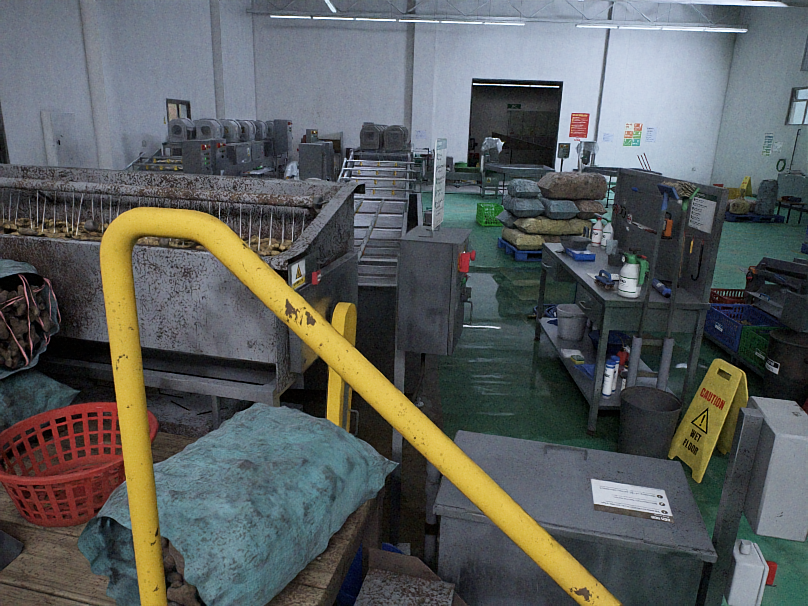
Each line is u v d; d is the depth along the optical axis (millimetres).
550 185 8060
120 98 10782
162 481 1207
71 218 2506
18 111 8023
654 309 3356
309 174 7479
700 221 3412
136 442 735
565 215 8020
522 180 8272
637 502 1595
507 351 4850
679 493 1642
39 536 1403
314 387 3810
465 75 19561
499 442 1878
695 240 3465
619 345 4266
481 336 5179
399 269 2013
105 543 1245
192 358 2044
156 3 12130
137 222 644
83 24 9485
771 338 3856
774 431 1281
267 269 638
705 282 3283
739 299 5773
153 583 797
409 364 3756
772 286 5082
